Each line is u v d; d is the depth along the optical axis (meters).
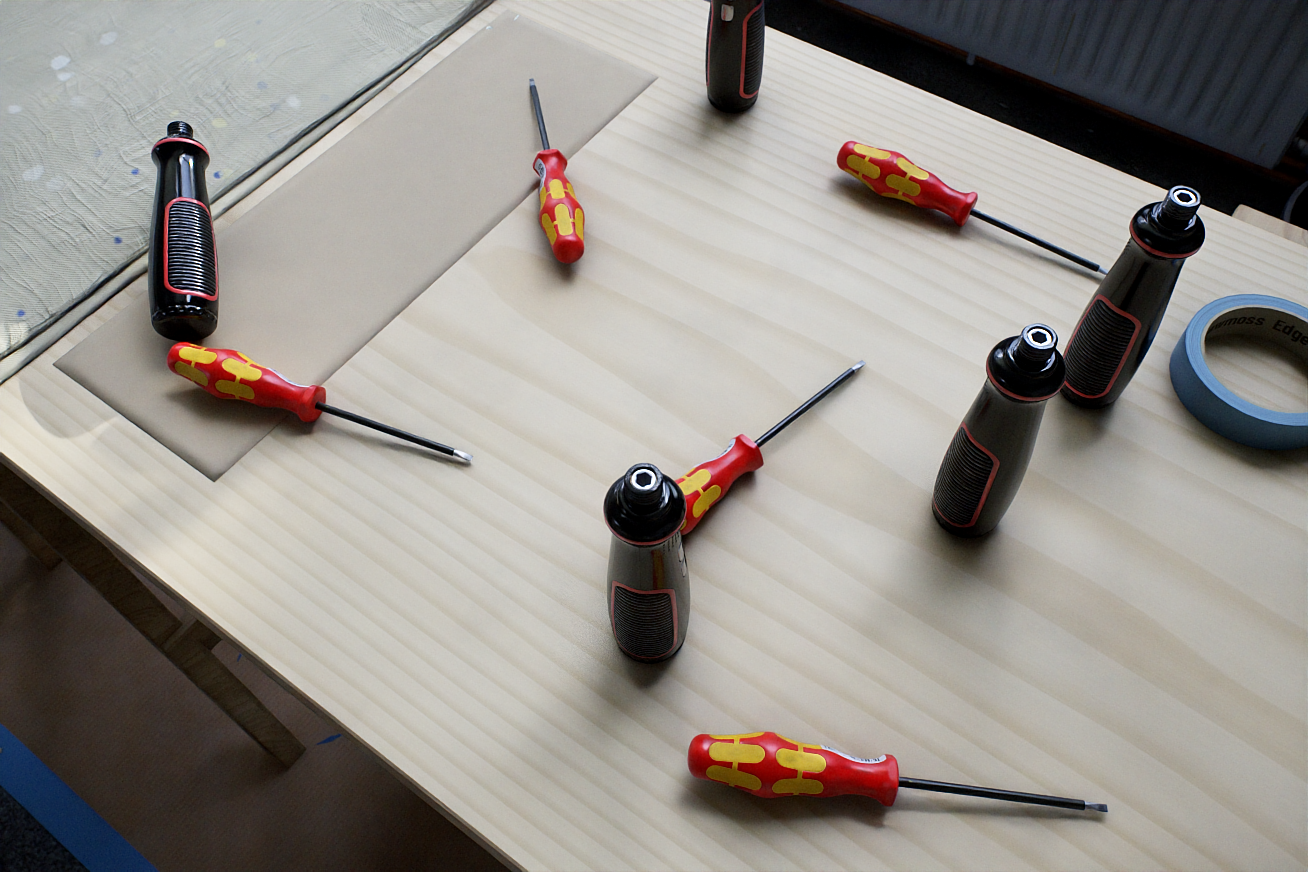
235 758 1.300
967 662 0.556
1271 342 0.668
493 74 0.828
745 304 0.694
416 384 0.664
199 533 0.608
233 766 1.295
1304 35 1.502
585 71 0.827
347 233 0.736
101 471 0.633
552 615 0.576
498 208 0.747
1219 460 0.621
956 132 0.781
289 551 0.600
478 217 0.742
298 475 0.628
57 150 0.781
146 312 0.700
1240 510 0.602
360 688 0.555
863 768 0.507
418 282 0.710
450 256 0.722
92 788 1.284
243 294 0.707
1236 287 0.693
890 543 0.595
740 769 0.502
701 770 0.505
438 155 0.778
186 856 1.238
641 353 0.673
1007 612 0.571
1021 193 0.745
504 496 0.617
